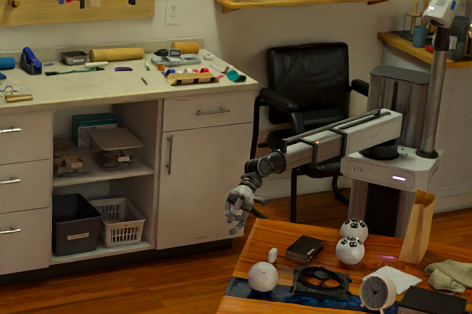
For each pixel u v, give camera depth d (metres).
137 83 5.375
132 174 5.432
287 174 6.550
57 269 5.474
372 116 4.455
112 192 5.977
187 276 5.593
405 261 4.144
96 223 5.447
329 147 4.222
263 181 6.477
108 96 5.174
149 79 5.444
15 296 5.281
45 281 5.438
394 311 3.794
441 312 3.704
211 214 5.683
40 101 5.046
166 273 5.606
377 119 4.436
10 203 5.147
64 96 5.131
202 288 5.490
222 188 5.660
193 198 5.600
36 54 5.560
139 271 5.605
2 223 5.162
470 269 4.035
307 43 6.226
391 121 4.468
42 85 5.252
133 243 5.595
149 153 5.503
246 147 5.643
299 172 5.912
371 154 4.488
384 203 4.755
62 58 5.579
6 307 5.180
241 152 5.639
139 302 5.317
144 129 5.524
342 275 3.992
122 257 5.624
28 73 5.402
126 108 5.691
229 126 5.554
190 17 5.911
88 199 5.969
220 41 6.044
